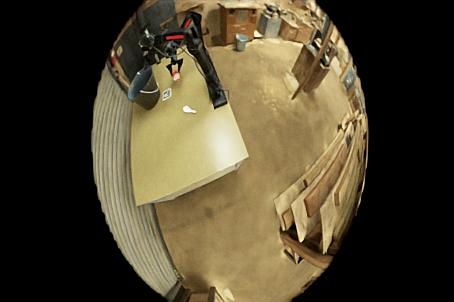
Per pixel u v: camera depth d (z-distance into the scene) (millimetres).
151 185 631
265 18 1928
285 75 1979
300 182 1220
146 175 648
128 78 1116
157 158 690
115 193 544
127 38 773
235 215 1252
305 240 666
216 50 2122
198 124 773
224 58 2033
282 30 2330
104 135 507
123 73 938
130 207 720
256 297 793
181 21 1635
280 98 1779
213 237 1158
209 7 1627
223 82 1827
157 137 736
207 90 863
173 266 915
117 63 693
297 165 1446
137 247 527
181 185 649
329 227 377
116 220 399
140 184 623
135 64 1301
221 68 1935
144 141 722
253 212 1265
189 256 1046
